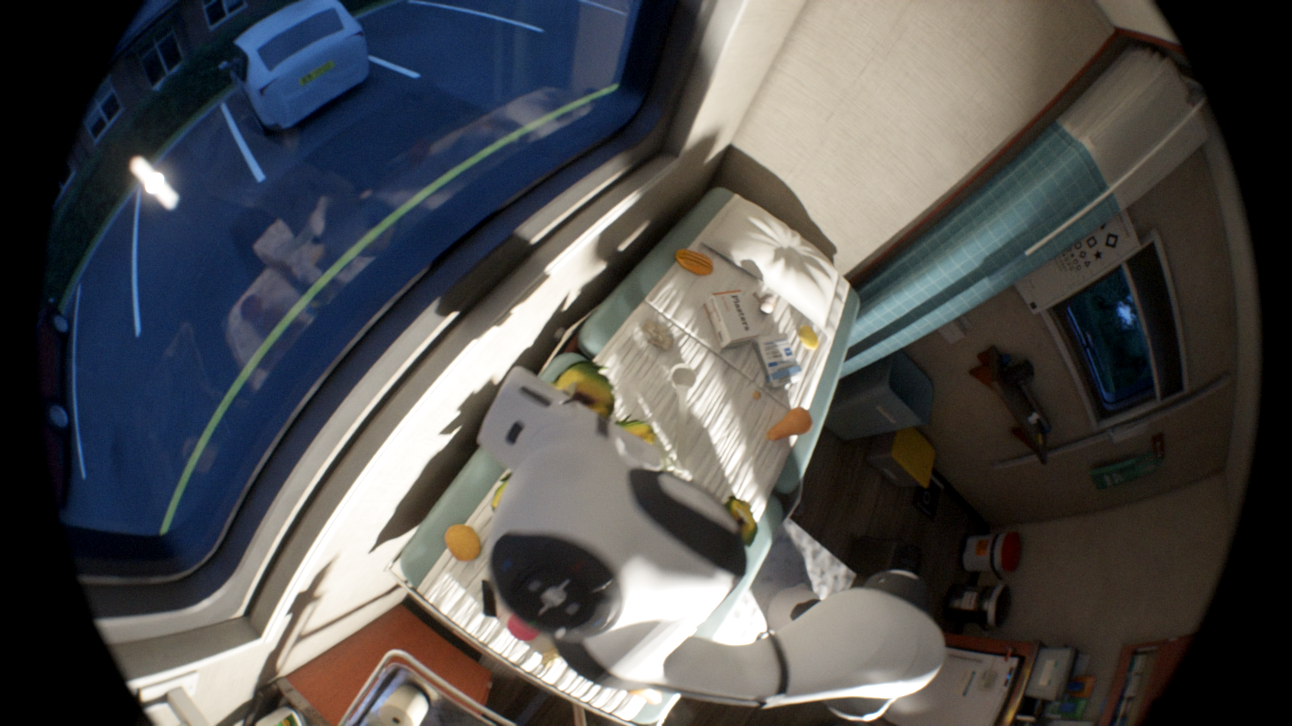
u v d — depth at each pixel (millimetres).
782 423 751
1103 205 311
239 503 180
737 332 785
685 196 1082
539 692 980
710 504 233
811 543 883
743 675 216
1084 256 523
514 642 485
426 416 467
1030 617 965
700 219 975
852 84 710
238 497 178
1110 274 476
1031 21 233
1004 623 1125
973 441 1429
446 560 513
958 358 1205
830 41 646
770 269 896
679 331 811
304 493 256
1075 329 713
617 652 185
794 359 835
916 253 965
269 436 215
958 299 800
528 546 139
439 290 334
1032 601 1029
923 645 192
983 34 362
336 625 454
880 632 199
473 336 392
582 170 447
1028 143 510
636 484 211
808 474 1643
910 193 840
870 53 608
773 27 577
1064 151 365
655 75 447
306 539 246
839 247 1154
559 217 472
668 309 826
